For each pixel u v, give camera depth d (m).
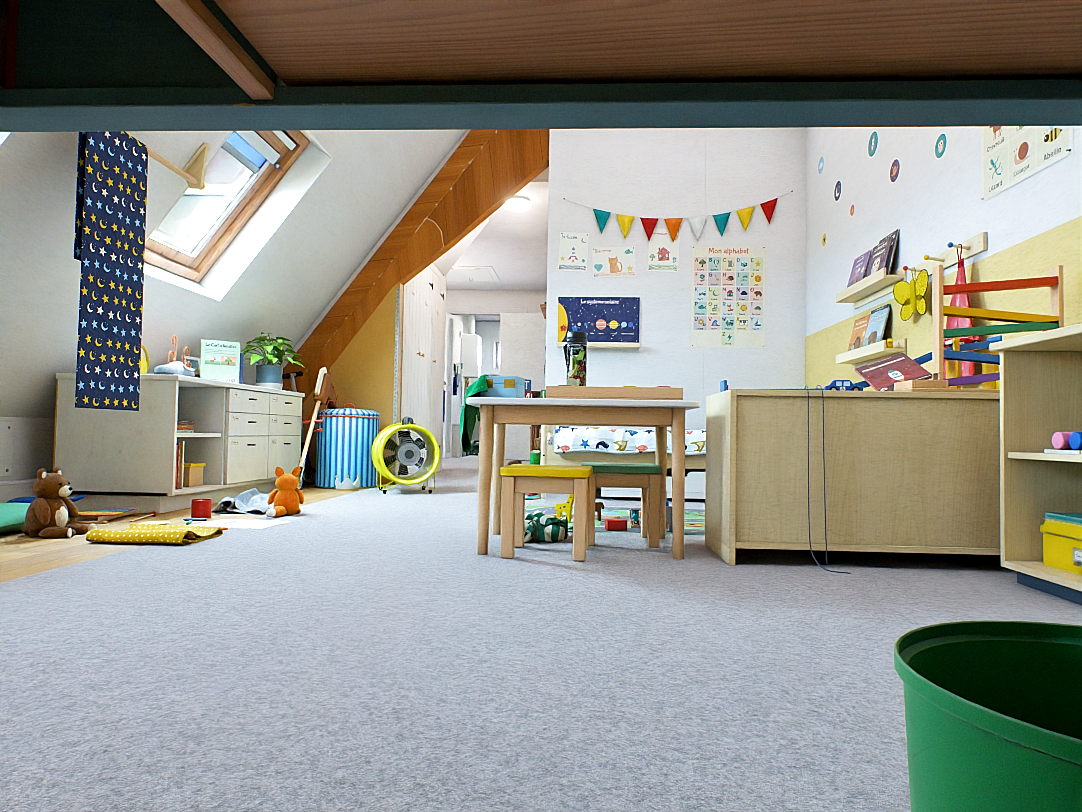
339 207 4.229
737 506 2.059
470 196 4.951
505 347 9.671
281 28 0.430
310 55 0.460
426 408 6.044
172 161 2.858
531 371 9.627
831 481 2.047
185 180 2.992
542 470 2.083
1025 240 2.395
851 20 0.412
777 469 2.057
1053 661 0.434
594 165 4.885
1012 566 1.836
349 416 4.488
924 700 0.339
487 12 0.410
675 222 4.824
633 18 0.413
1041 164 2.311
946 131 2.935
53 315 2.875
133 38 0.521
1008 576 1.954
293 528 2.654
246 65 0.453
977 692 0.433
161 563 1.928
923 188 3.128
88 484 3.045
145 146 2.588
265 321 4.403
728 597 1.639
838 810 0.708
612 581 1.795
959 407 2.035
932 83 0.469
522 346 9.650
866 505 2.040
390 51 0.454
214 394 3.492
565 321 4.845
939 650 0.425
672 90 0.478
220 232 3.739
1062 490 1.870
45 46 0.525
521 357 9.646
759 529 2.053
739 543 2.047
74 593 1.566
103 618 1.367
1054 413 1.878
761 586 1.766
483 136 4.961
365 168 4.180
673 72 0.474
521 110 0.494
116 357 2.445
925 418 2.039
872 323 3.567
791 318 4.777
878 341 3.423
